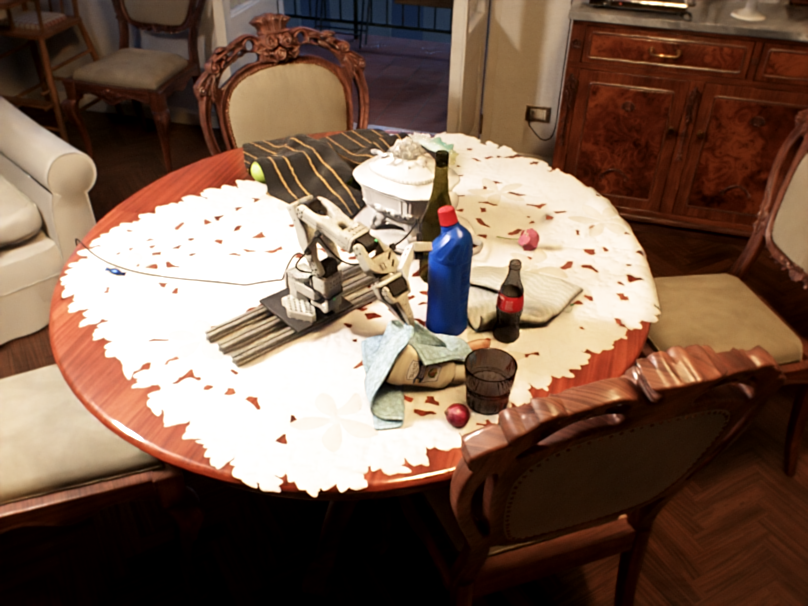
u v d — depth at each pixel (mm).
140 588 1923
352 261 1720
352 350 1466
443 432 1295
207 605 1889
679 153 3112
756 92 2910
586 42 2976
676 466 1286
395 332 1432
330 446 1264
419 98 4648
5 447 1616
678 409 1083
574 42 2983
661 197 3246
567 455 1105
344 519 1955
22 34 3693
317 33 2314
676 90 2985
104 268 1678
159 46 4058
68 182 2605
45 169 2547
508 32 3527
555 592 1936
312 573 1879
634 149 3157
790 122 2933
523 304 1450
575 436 1072
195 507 1695
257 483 1207
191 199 1939
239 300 1591
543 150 3801
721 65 2887
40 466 1593
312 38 2312
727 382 1108
